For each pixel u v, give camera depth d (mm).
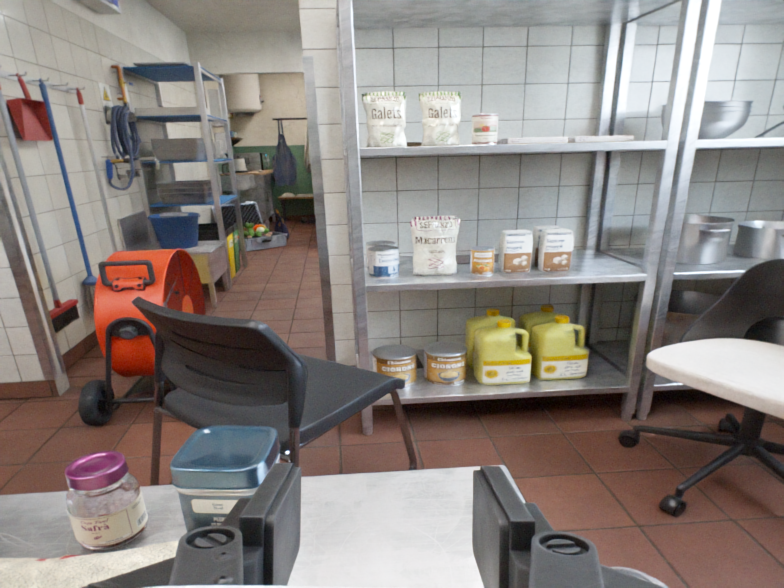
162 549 339
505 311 2332
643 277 1793
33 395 2329
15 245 2089
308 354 2742
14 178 2300
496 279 1771
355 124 1551
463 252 2219
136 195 3703
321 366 1588
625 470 1711
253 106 6965
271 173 7696
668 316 1994
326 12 1861
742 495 1575
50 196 2581
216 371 1254
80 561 333
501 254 1836
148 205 3814
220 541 112
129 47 3760
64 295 2650
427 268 1825
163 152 3757
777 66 2027
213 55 5410
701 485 1626
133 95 3776
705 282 2344
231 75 6775
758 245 1971
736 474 1674
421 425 2015
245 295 3896
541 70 1977
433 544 385
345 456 1826
